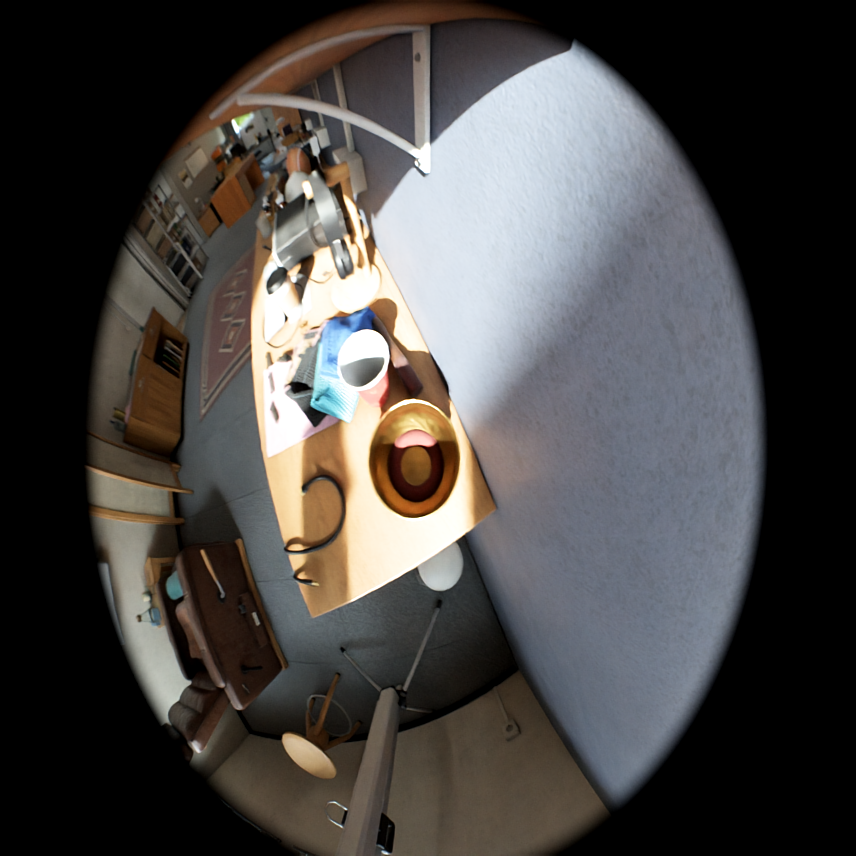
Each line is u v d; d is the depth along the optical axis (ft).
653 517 0.225
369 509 1.223
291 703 2.908
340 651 3.289
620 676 0.315
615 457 0.309
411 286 1.183
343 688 3.120
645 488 0.241
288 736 1.499
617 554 0.344
